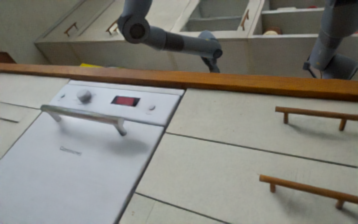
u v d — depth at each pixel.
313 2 1.361
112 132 0.630
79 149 0.625
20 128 0.764
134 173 0.529
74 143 0.645
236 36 1.192
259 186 0.435
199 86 0.643
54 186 0.570
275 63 1.209
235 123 0.539
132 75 0.740
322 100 0.512
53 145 0.664
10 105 0.875
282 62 1.188
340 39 0.562
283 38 1.092
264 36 1.130
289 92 0.540
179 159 0.521
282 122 0.506
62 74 0.883
